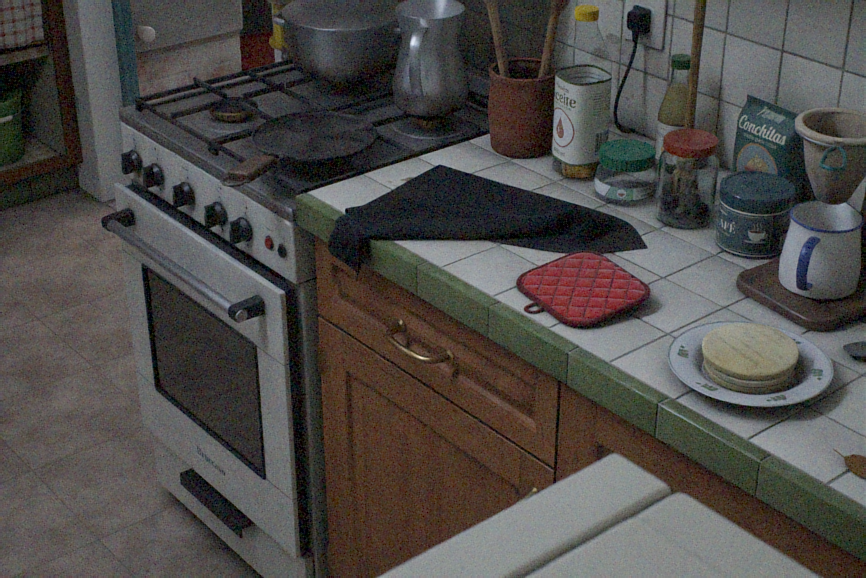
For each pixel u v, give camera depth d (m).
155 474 3.038
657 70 2.295
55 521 2.894
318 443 2.413
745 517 1.617
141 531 2.866
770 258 1.970
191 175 2.409
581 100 2.131
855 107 2.017
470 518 2.081
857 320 1.817
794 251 1.825
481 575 0.450
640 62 2.320
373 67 2.582
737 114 2.192
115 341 3.531
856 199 2.065
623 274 1.877
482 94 2.604
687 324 1.810
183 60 4.581
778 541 1.587
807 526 1.518
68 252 3.961
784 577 0.446
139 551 2.810
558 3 2.138
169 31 4.467
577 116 2.144
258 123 2.505
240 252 2.381
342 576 2.465
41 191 4.266
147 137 2.500
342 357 2.228
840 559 1.520
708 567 0.450
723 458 1.588
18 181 4.204
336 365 2.251
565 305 1.827
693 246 2.002
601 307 1.814
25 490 2.987
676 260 1.964
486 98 2.660
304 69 2.596
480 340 1.919
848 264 1.811
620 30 2.333
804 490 1.505
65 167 4.288
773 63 2.107
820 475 1.521
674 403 1.645
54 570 2.759
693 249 1.994
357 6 2.578
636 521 0.471
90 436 3.164
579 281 1.872
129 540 2.840
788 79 2.094
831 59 2.023
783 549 1.584
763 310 1.840
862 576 1.503
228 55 4.685
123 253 2.668
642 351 1.748
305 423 2.388
